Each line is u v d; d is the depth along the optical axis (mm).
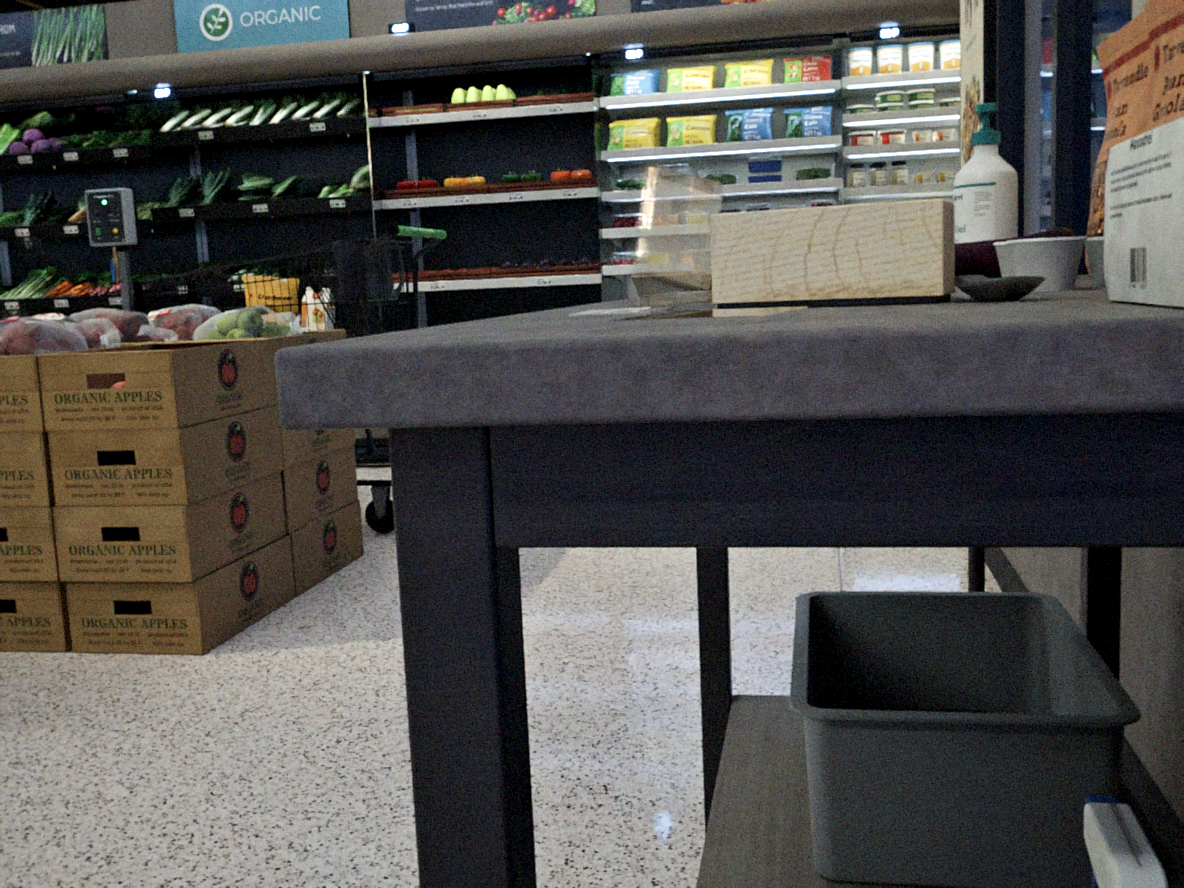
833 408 387
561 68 5859
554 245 6076
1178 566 1509
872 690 1440
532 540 445
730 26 5098
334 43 5449
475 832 467
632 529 437
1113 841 597
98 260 6572
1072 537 408
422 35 5367
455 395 411
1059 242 730
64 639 2811
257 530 3036
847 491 420
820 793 1078
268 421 3095
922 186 5221
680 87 5442
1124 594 1782
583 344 400
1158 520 401
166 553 2716
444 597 455
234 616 2894
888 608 1426
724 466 427
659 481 432
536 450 439
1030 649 1397
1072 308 458
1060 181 2509
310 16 5699
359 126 5733
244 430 2965
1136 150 455
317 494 3400
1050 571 2357
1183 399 366
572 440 436
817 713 1052
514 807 471
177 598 2737
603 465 435
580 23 5220
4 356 2731
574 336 410
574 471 438
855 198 5595
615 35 5193
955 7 4918
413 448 448
